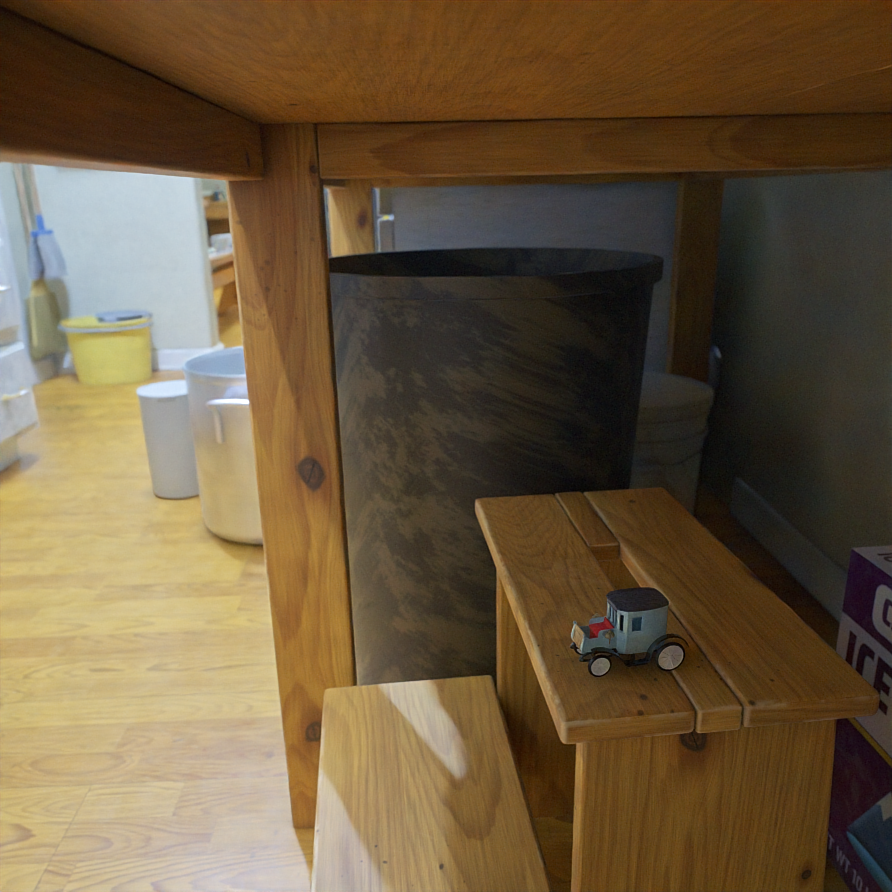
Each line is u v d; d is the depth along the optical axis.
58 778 1.072
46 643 1.402
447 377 0.874
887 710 0.790
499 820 0.694
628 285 0.889
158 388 2.059
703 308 1.710
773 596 0.620
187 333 3.625
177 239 3.495
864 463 1.336
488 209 1.678
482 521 0.786
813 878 0.569
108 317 3.303
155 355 3.637
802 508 1.562
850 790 0.862
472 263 1.274
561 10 0.300
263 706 1.214
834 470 1.435
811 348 1.505
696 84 0.519
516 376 0.873
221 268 5.260
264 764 1.090
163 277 3.543
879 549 0.832
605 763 0.516
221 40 0.342
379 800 0.720
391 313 0.868
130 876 0.913
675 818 0.537
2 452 2.331
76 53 0.332
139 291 3.558
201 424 1.719
